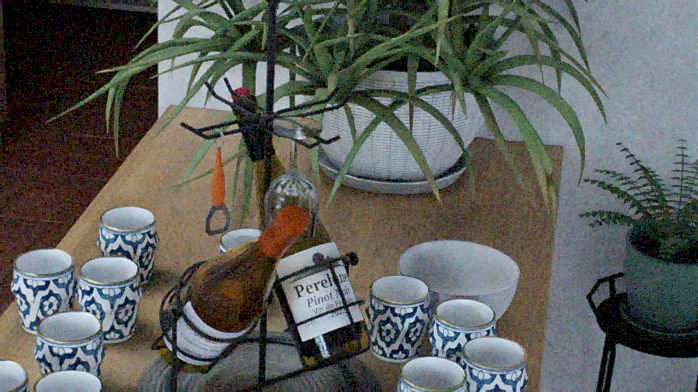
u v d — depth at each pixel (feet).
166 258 6.536
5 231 13.392
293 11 6.856
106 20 19.025
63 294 5.805
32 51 17.818
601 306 7.726
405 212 7.090
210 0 7.979
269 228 4.856
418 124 7.012
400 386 5.208
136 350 5.811
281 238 4.823
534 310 6.262
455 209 7.148
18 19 18.894
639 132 7.870
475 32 7.030
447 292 6.271
